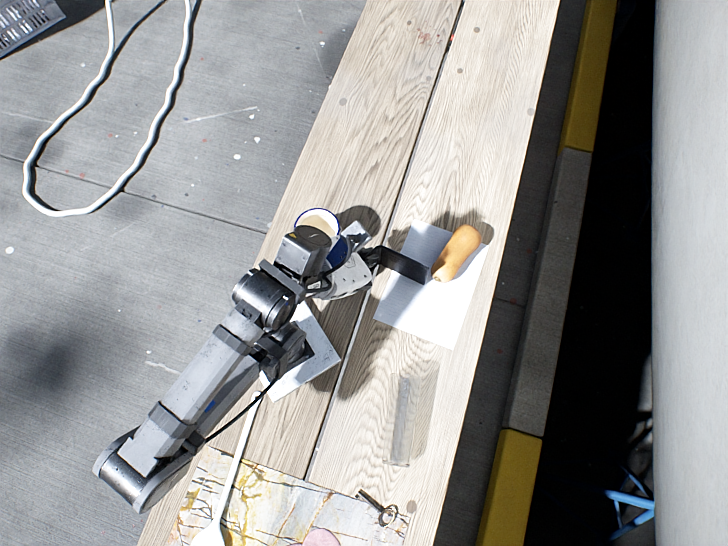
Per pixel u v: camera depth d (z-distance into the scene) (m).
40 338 1.586
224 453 0.846
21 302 1.632
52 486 1.423
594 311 3.184
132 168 1.789
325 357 0.889
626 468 2.562
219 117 1.890
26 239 1.716
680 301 0.839
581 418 2.946
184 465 0.608
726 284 0.670
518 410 1.395
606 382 3.020
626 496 2.117
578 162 1.687
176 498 0.823
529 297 1.580
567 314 3.181
